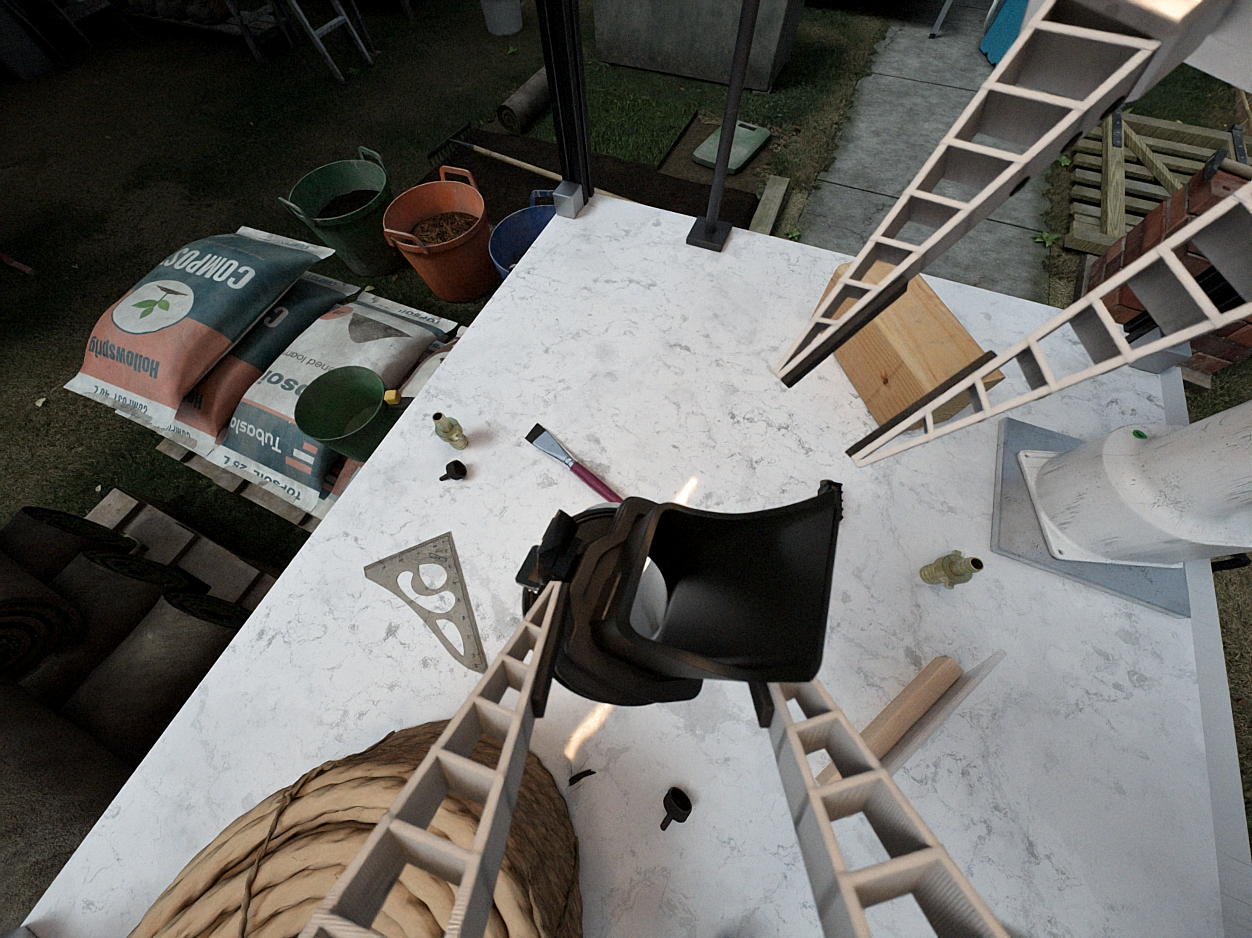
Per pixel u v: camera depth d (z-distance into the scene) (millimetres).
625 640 82
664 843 330
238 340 1080
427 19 2848
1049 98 68
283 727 373
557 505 456
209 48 2799
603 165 2006
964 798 336
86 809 567
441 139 2189
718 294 582
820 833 52
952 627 390
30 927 319
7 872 502
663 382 521
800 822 58
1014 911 306
